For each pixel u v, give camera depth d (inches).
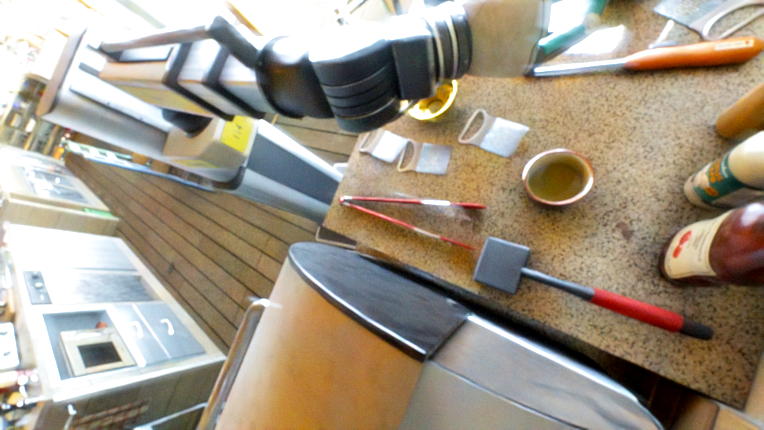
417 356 6.44
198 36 10.28
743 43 13.74
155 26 23.46
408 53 8.23
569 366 13.77
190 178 113.40
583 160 15.15
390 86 8.84
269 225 82.50
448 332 9.18
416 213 21.28
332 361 7.51
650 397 16.25
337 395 7.17
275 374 8.83
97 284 87.82
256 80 10.31
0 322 69.31
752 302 12.25
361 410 6.77
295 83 9.54
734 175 11.00
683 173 14.36
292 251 12.33
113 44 15.95
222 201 97.86
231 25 9.75
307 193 45.03
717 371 12.28
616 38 17.38
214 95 13.15
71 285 82.06
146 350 67.62
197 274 94.83
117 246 121.38
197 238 100.11
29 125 203.41
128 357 64.13
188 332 81.16
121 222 137.58
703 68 14.97
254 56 10.73
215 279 89.17
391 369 6.68
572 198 15.14
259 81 10.25
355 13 86.22
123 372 59.94
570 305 15.36
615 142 16.12
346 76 8.00
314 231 73.10
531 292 16.40
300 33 98.77
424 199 21.23
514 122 19.26
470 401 6.87
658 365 13.19
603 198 15.77
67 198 140.38
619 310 13.50
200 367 71.35
